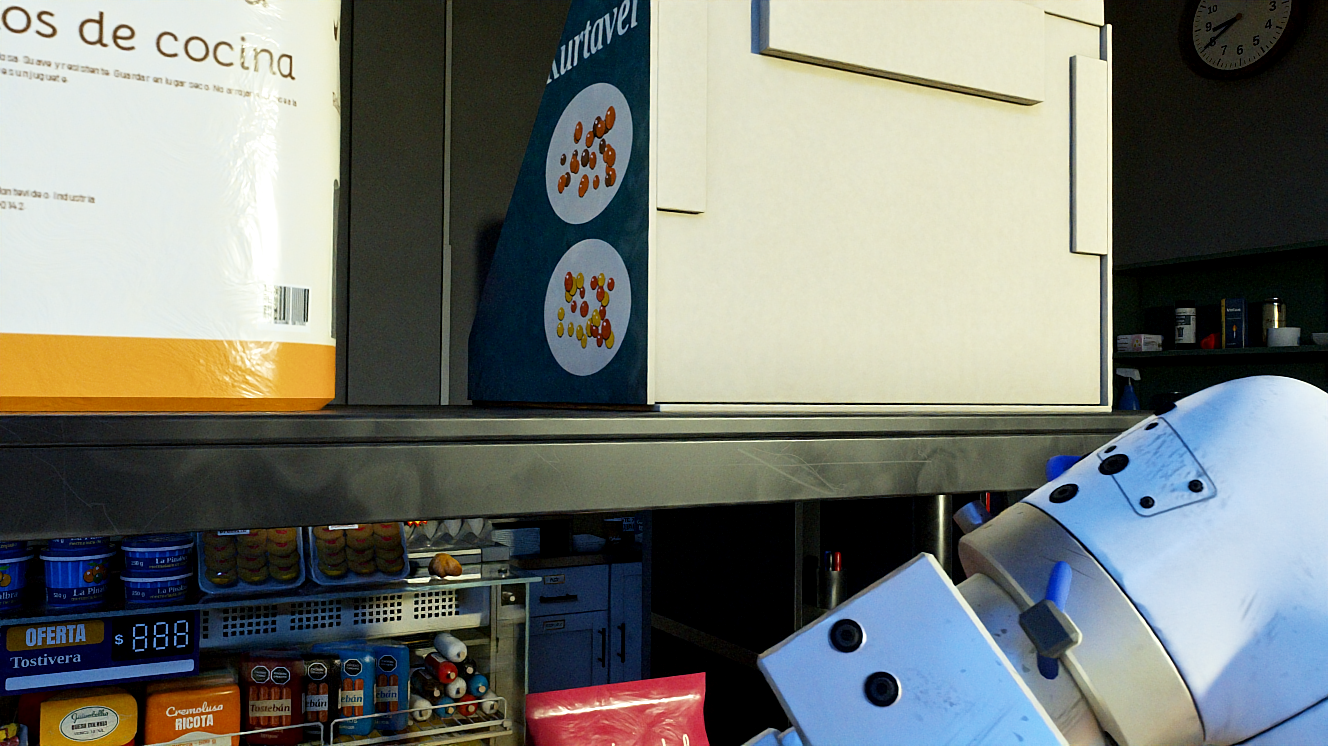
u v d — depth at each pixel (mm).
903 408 615
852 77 613
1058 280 691
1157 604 257
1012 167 673
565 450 474
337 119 527
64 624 1597
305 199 495
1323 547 254
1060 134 695
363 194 3888
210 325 466
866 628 246
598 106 598
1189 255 3680
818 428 541
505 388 722
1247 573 256
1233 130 3547
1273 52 3385
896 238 626
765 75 583
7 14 428
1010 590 276
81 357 440
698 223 561
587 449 479
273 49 482
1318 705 249
